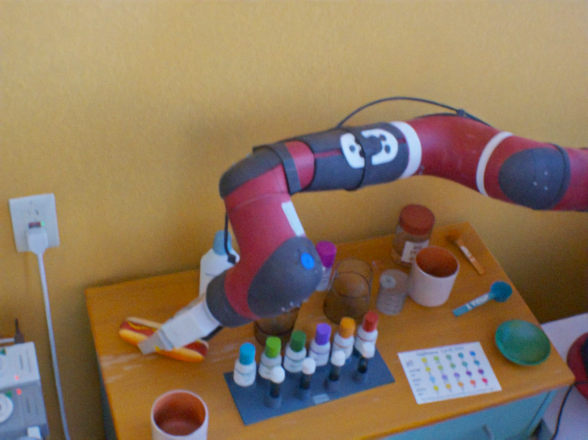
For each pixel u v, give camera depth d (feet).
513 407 4.483
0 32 3.370
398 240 4.878
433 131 4.107
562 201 4.091
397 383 4.271
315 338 4.143
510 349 4.501
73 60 3.590
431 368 4.364
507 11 4.256
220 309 3.595
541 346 4.525
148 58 3.720
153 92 3.860
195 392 4.091
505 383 4.342
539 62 4.605
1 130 3.707
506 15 4.274
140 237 4.491
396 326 4.560
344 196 4.828
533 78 4.680
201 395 4.082
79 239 4.345
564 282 6.437
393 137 3.917
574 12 4.424
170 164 4.204
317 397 4.135
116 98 3.811
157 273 4.738
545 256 6.063
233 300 3.505
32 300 4.540
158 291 4.554
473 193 5.230
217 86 3.965
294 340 4.042
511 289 4.758
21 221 4.097
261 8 3.741
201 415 3.835
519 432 4.772
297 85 4.130
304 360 3.965
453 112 4.650
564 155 3.992
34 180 3.972
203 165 4.287
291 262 3.296
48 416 5.343
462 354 4.457
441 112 4.617
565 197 4.078
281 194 3.417
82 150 3.949
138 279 4.607
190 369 4.192
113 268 4.586
